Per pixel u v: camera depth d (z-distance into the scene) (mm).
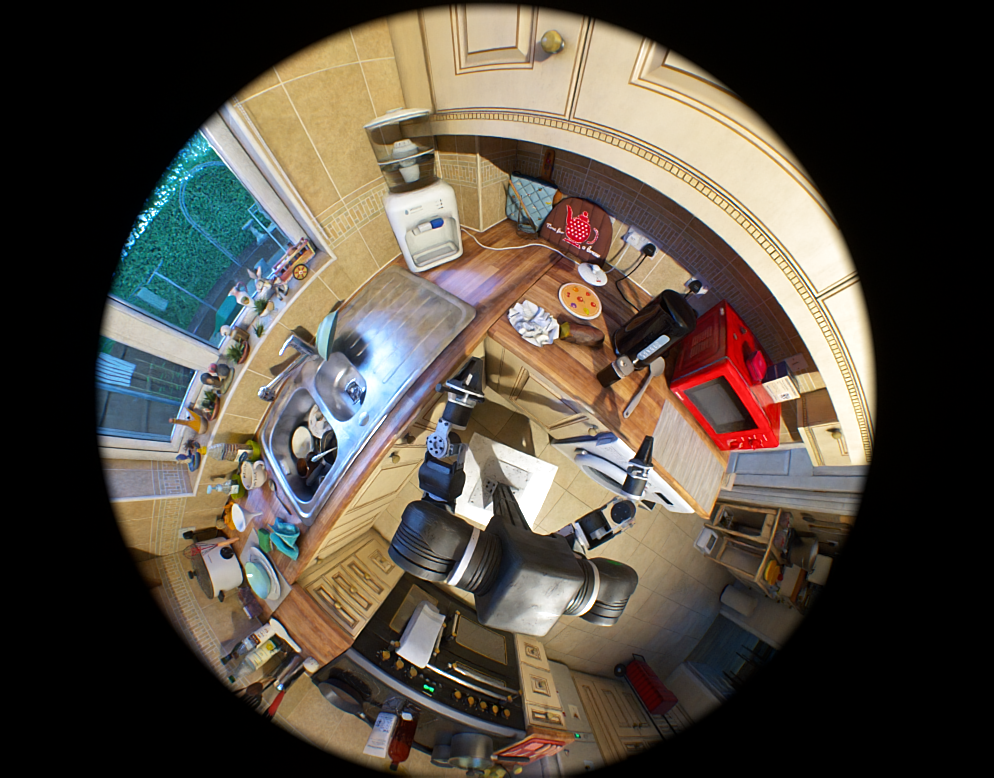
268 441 531
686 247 389
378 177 384
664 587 976
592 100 100
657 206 357
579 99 107
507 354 739
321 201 316
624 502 369
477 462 934
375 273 700
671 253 452
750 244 116
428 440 418
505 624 147
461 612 897
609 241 569
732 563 776
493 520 303
